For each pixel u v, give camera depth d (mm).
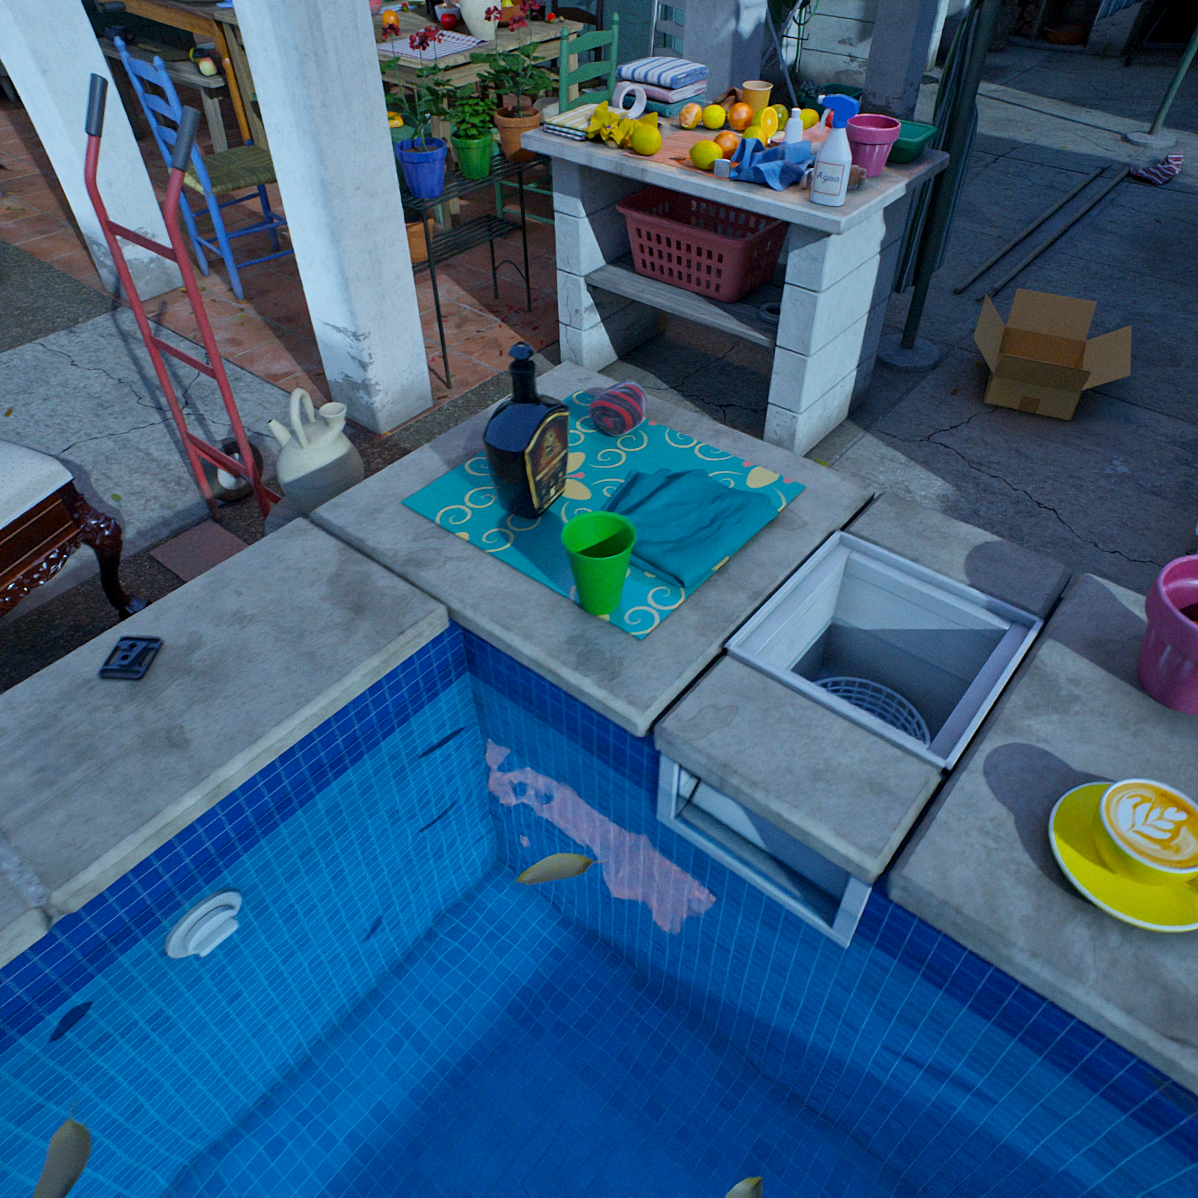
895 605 1136
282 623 1039
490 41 3753
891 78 4876
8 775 886
